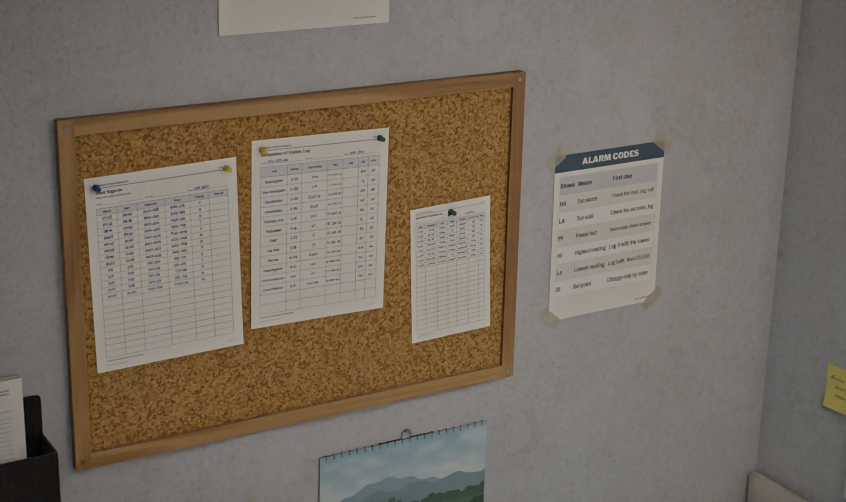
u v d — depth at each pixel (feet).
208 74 6.912
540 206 8.069
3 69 6.440
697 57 8.321
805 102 8.674
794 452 9.164
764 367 9.270
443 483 8.252
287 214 7.282
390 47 7.345
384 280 7.670
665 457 9.061
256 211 7.194
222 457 7.520
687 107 8.385
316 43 7.141
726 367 9.106
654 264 8.582
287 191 7.247
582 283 8.356
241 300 7.286
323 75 7.206
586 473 8.777
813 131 8.651
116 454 7.169
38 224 6.709
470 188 7.775
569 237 8.220
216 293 7.210
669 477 9.126
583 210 8.216
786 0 8.527
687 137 8.446
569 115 7.996
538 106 7.880
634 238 8.454
